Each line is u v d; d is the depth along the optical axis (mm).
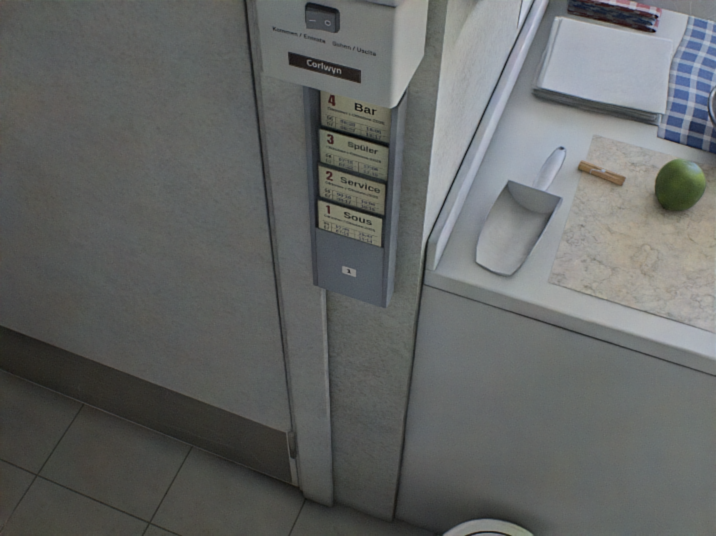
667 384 1145
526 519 1625
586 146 1311
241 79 993
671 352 1092
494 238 1186
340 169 1020
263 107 992
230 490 1906
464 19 913
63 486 1907
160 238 1328
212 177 1158
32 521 1854
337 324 1320
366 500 1813
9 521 1853
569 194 1247
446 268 1159
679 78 1415
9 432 1989
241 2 904
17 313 1773
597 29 1459
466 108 1109
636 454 1306
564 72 1386
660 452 1277
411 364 1358
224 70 992
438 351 1298
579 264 1164
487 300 1157
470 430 1445
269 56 817
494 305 1159
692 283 1145
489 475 1544
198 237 1284
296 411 1574
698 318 1109
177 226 1283
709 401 1138
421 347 1307
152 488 1907
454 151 1121
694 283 1145
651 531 1475
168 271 1396
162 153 1159
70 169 1277
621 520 1485
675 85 1404
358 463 1684
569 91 1354
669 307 1120
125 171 1226
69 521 1856
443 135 1004
